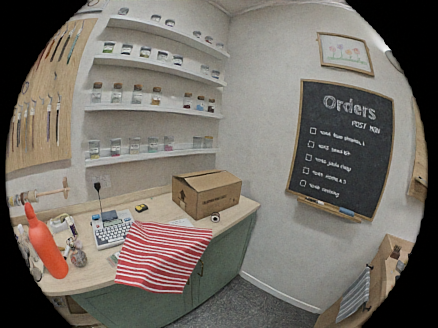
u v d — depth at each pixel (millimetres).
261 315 845
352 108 554
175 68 725
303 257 873
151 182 944
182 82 896
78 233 463
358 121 544
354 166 604
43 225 213
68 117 446
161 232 639
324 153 728
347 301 390
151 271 434
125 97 669
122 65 571
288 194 935
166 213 799
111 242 470
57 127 396
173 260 520
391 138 394
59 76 318
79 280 258
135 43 569
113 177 742
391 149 403
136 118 758
